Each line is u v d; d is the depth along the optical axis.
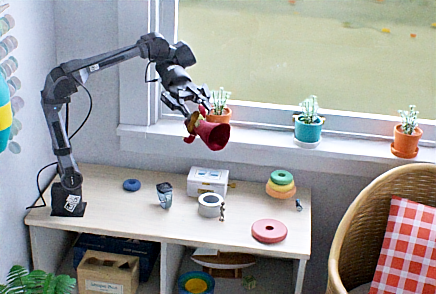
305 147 1.896
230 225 1.793
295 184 2.027
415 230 1.738
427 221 1.746
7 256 1.724
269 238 1.714
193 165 2.048
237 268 2.016
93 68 1.636
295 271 1.879
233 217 1.831
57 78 1.599
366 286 1.897
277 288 1.999
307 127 1.864
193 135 1.593
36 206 1.820
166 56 1.696
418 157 1.880
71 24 1.887
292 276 2.042
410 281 1.706
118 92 1.968
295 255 1.695
